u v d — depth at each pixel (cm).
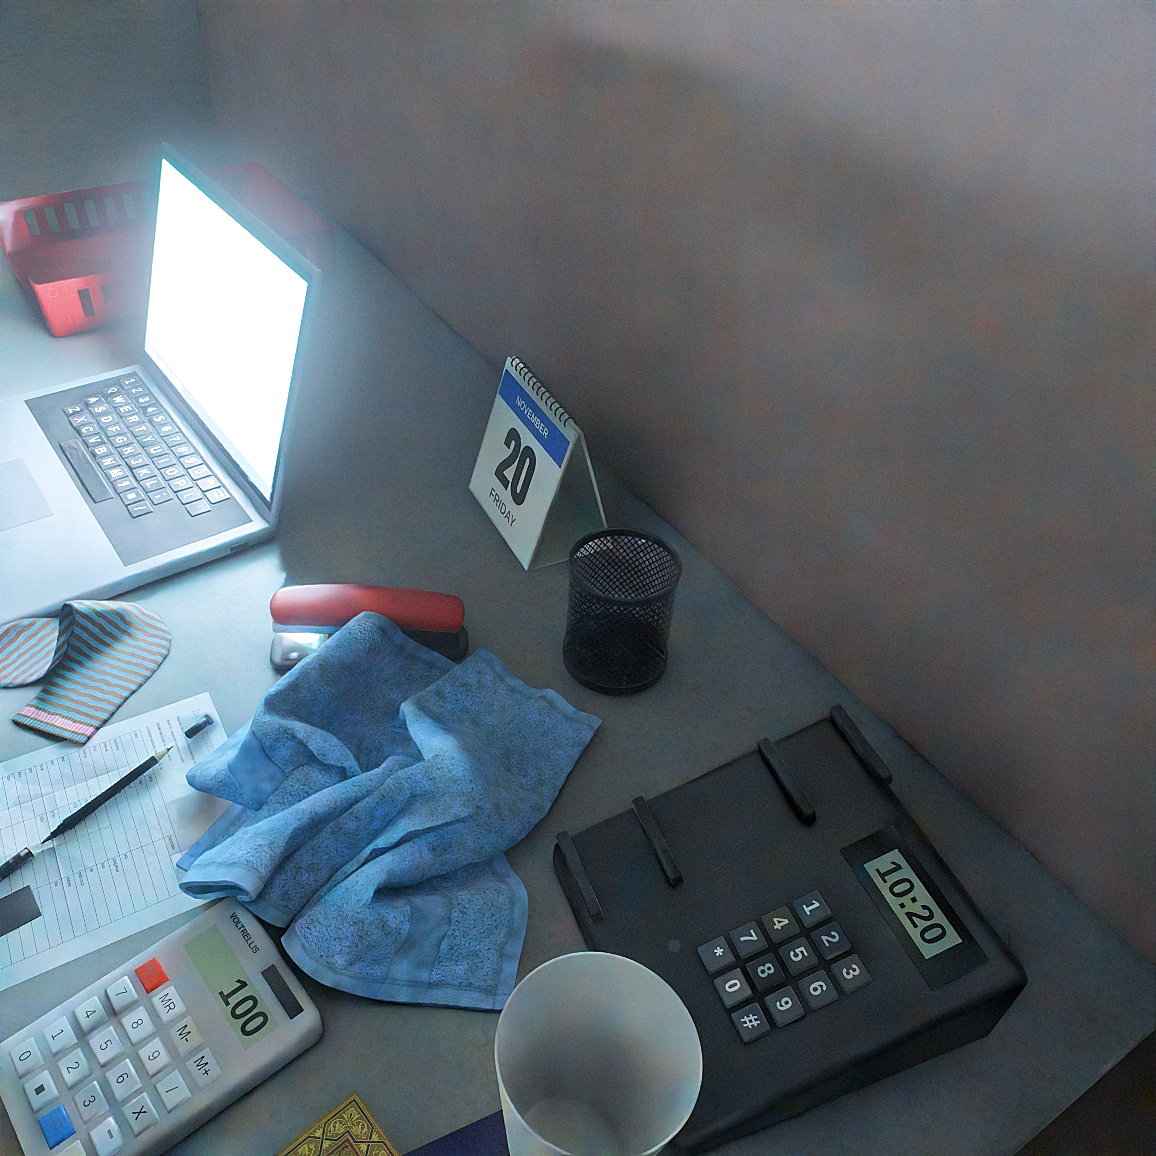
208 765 65.1
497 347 109.1
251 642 76.1
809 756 62.0
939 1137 51.8
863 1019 51.2
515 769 66.9
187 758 67.6
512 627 78.8
